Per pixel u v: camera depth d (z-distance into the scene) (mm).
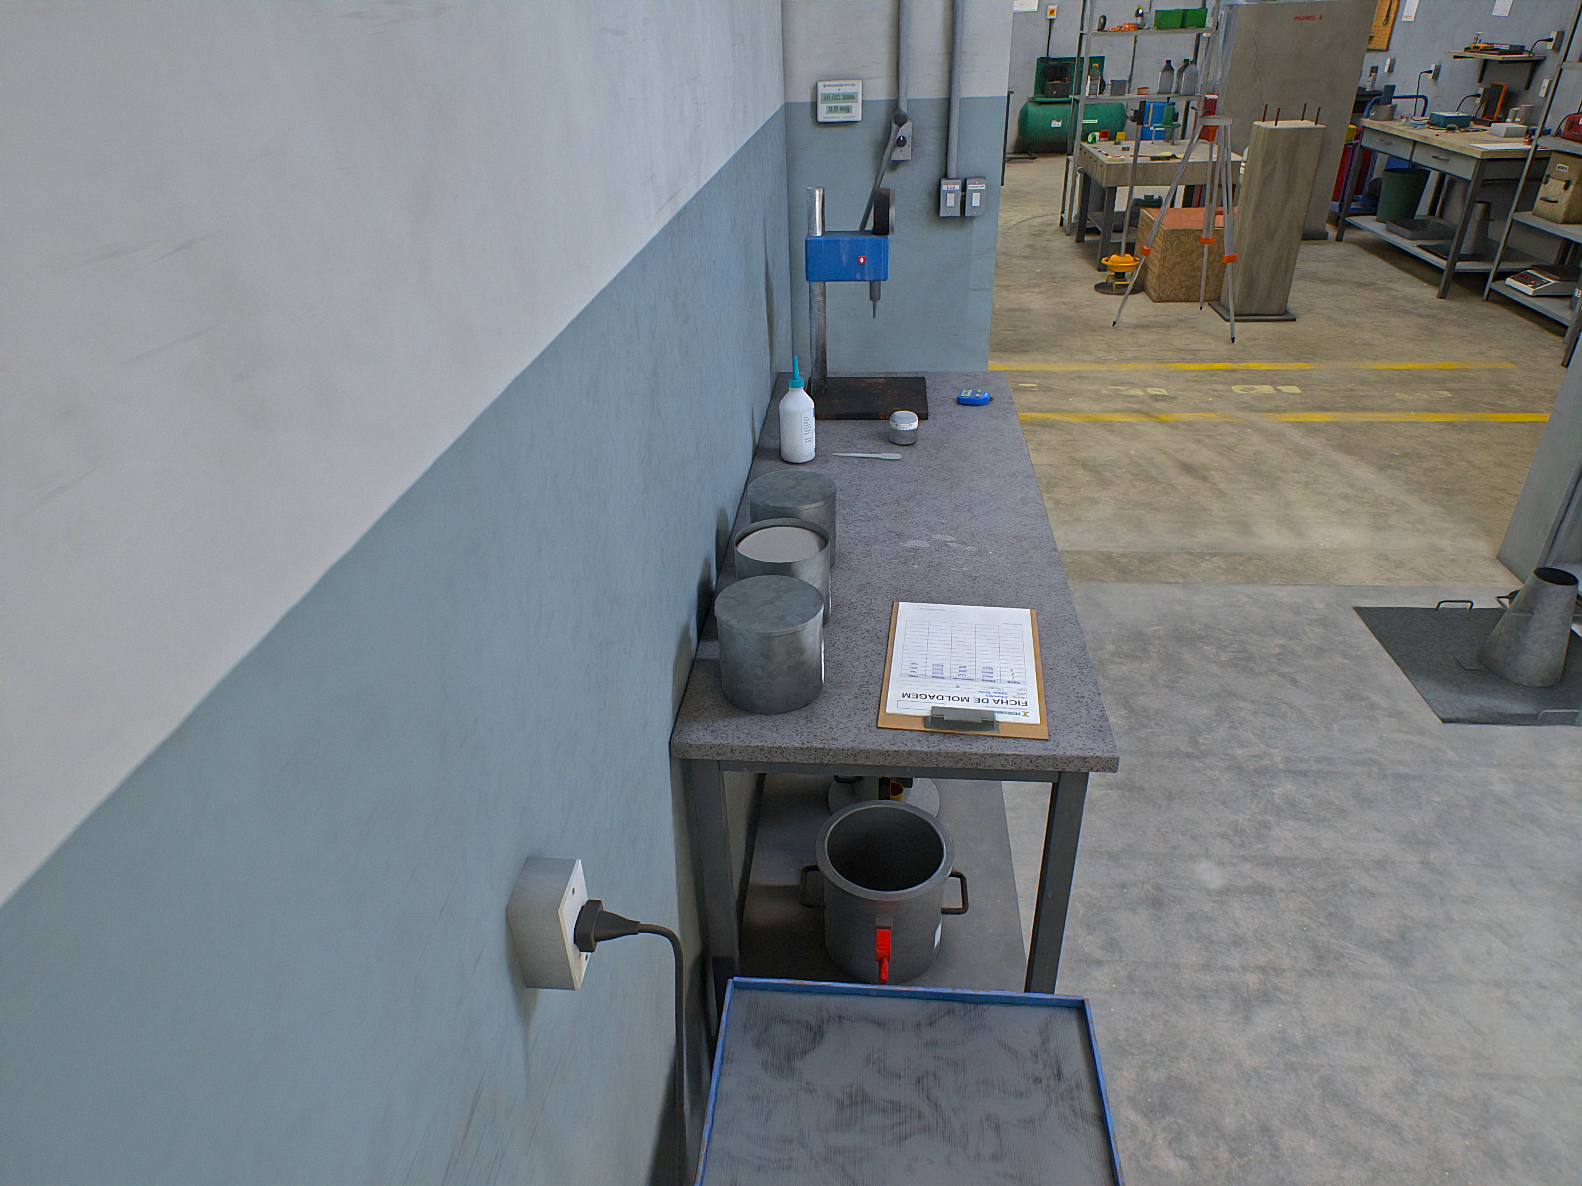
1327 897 2202
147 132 386
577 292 928
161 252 395
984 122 2713
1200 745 2654
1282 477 4060
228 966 443
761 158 2254
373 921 571
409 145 598
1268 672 2923
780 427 2144
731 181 1828
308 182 494
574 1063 960
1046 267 7235
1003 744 1332
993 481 2045
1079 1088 1292
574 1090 962
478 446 707
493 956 751
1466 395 4774
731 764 1400
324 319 510
